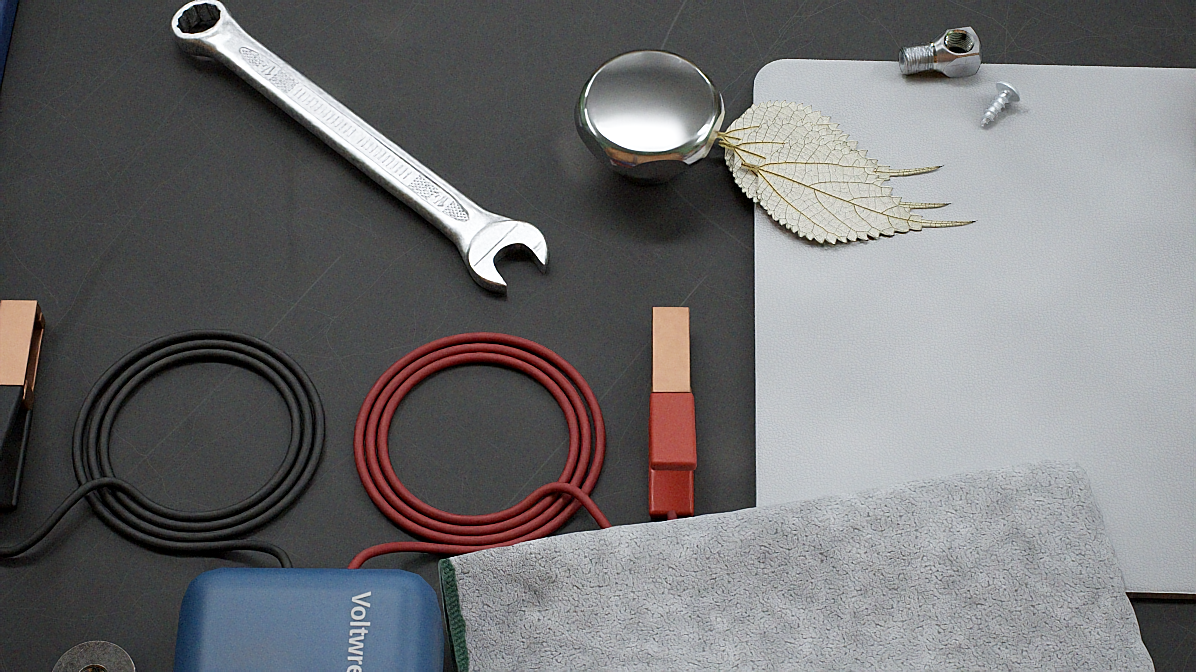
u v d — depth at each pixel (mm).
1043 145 790
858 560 698
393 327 757
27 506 723
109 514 718
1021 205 777
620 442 735
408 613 656
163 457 732
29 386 736
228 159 793
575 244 774
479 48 818
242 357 748
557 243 775
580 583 693
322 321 759
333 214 781
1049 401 738
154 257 772
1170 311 756
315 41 819
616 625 692
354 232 777
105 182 788
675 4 828
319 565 713
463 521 717
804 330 752
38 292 765
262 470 730
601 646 689
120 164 791
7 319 744
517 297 763
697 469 730
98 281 767
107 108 804
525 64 814
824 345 749
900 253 767
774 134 790
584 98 767
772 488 722
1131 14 825
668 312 745
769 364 745
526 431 737
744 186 779
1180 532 714
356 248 774
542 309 761
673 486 722
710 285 766
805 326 753
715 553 700
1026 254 767
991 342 750
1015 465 718
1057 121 796
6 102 805
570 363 750
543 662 686
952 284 761
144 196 785
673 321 743
